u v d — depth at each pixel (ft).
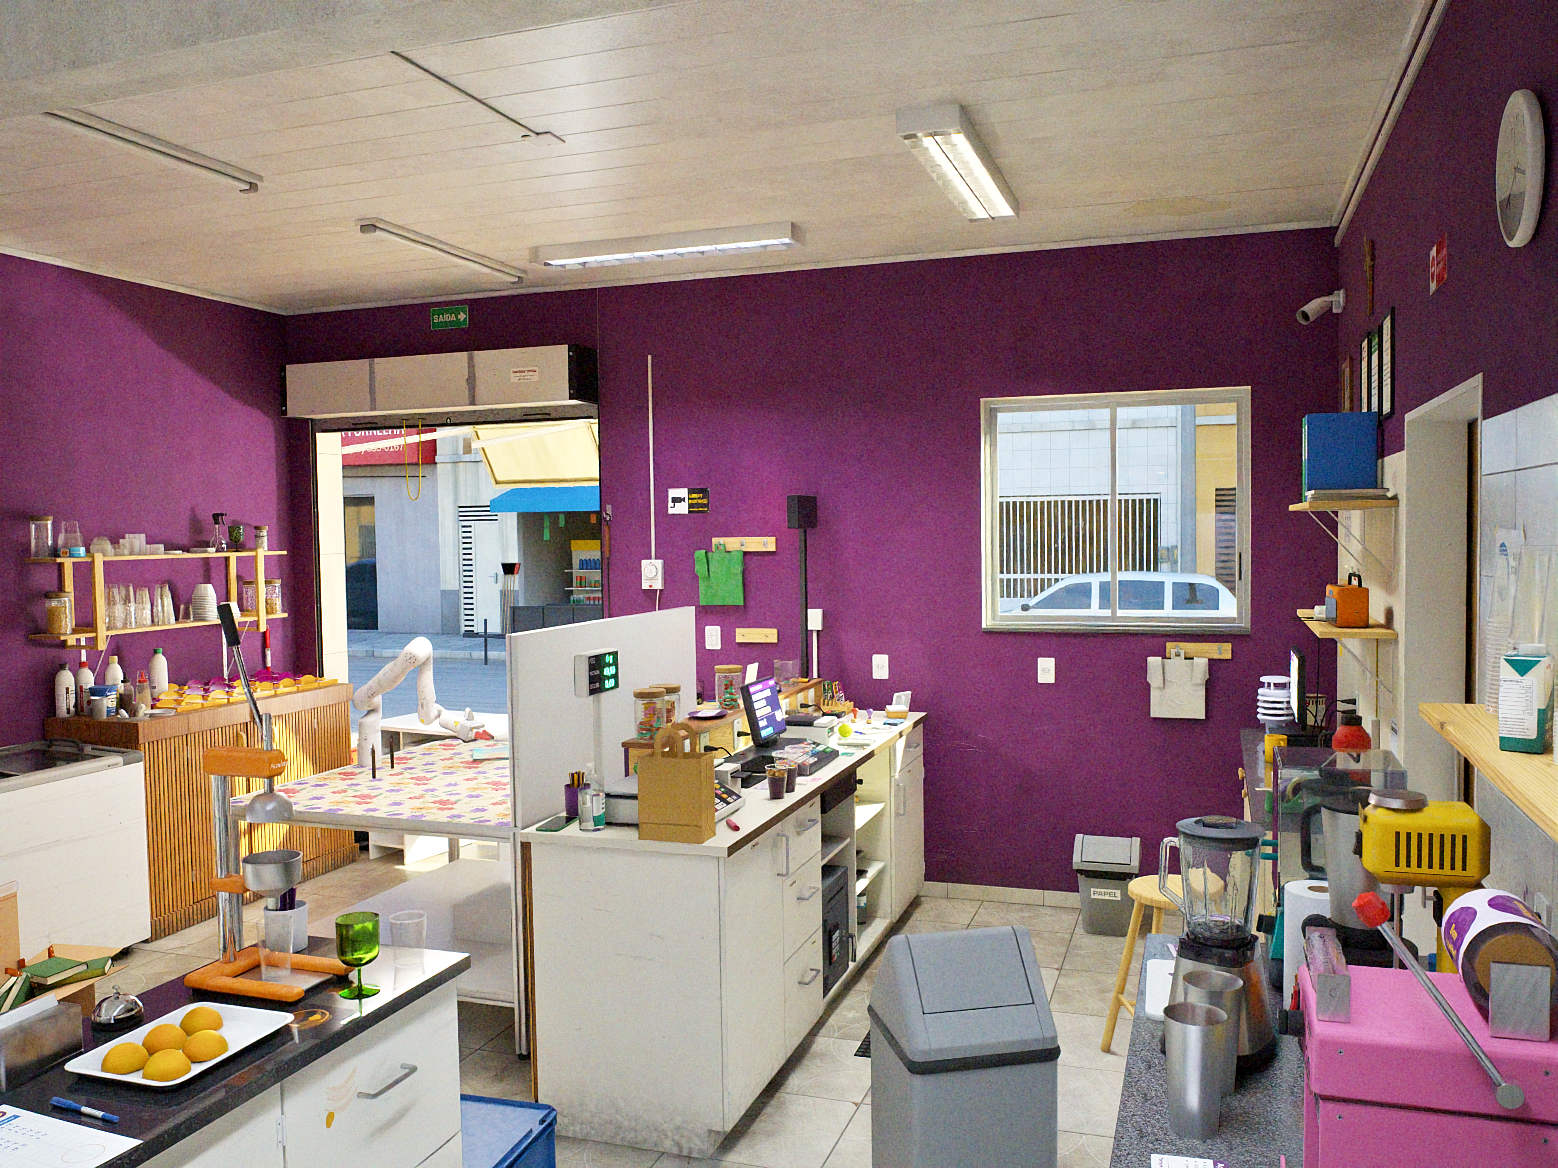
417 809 14.755
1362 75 11.876
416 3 8.010
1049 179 15.403
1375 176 13.601
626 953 11.862
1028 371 19.091
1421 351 10.703
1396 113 11.788
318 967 7.850
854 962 15.472
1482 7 8.185
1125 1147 5.898
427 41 8.597
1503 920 4.531
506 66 11.392
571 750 14.831
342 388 22.232
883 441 19.881
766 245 17.812
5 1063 6.244
